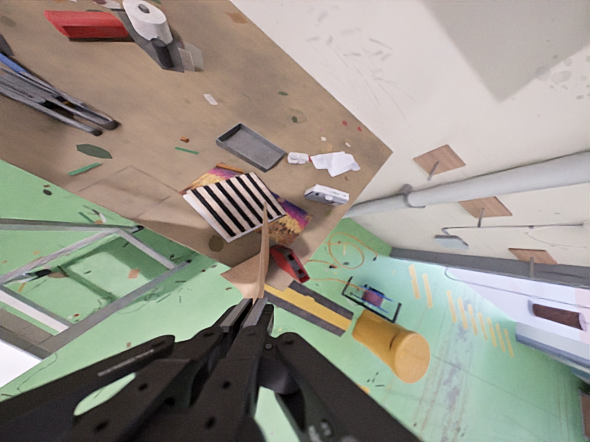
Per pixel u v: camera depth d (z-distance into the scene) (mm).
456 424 1574
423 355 1063
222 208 375
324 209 497
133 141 337
